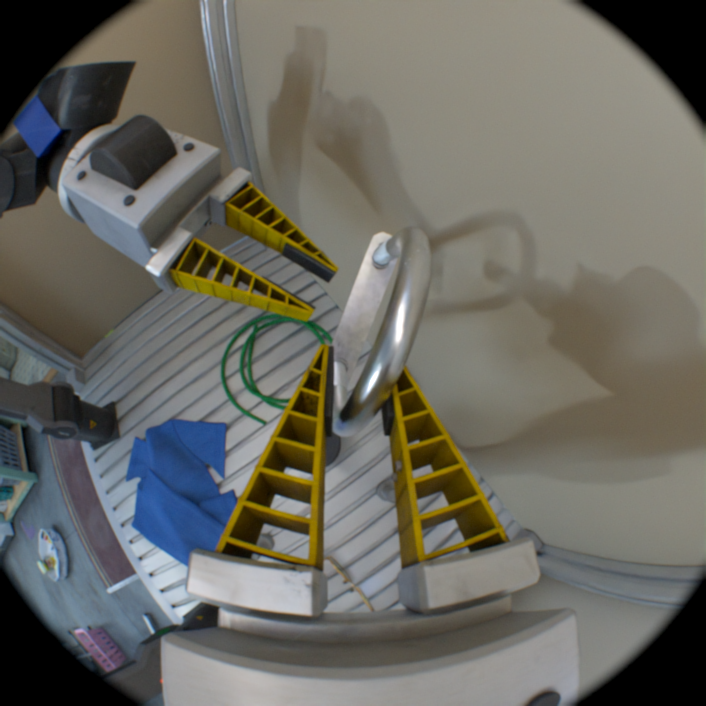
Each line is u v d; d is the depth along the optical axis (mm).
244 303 132
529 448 234
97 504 913
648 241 64
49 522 725
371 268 168
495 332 199
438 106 112
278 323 475
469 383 273
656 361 83
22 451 790
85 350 406
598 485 157
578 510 194
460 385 291
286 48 141
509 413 237
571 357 143
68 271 273
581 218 92
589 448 157
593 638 78
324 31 105
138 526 293
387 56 102
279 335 456
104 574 714
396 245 106
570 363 146
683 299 56
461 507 54
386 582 307
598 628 87
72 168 64
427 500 363
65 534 741
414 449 67
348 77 136
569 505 206
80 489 920
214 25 118
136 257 120
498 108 87
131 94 150
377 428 416
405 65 101
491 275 171
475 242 165
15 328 193
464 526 60
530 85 63
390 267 169
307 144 242
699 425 57
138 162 74
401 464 65
